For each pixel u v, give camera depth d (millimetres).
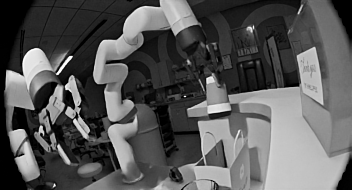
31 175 302
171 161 2566
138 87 4820
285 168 98
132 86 5170
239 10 3075
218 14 3351
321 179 64
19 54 2395
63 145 181
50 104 195
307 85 144
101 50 548
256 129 470
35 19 1714
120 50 579
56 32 2629
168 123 2925
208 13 3374
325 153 87
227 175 295
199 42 390
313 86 120
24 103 227
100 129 3563
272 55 2188
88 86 5506
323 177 64
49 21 2080
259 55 3064
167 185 606
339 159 68
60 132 197
